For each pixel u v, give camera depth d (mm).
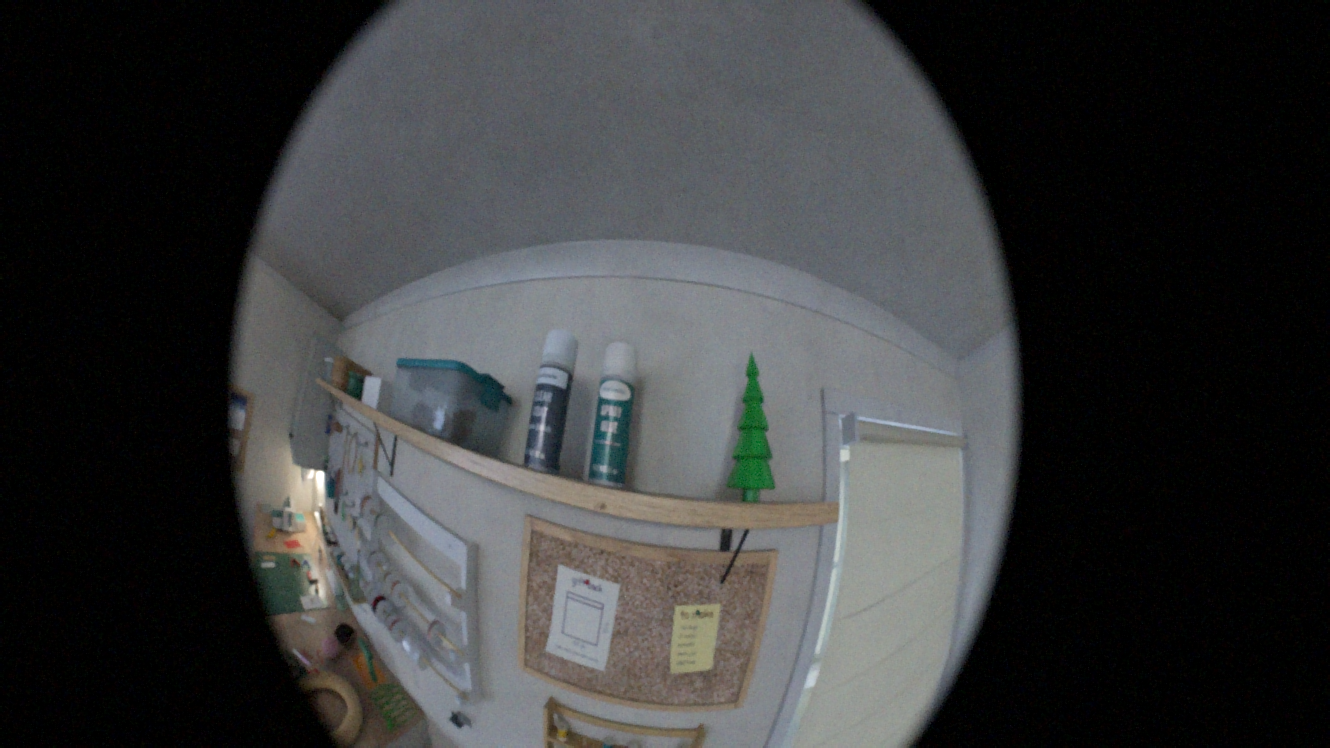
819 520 228
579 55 201
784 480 463
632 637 412
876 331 489
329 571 469
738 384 529
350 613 428
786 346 534
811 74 127
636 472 513
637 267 617
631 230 562
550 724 342
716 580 422
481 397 427
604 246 607
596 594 443
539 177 433
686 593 424
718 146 324
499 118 287
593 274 641
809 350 523
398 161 275
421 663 329
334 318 957
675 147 351
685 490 492
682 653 384
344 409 771
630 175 425
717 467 494
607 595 441
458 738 316
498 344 638
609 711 371
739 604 399
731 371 538
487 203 481
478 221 531
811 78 132
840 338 516
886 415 421
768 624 384
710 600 413
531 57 191
